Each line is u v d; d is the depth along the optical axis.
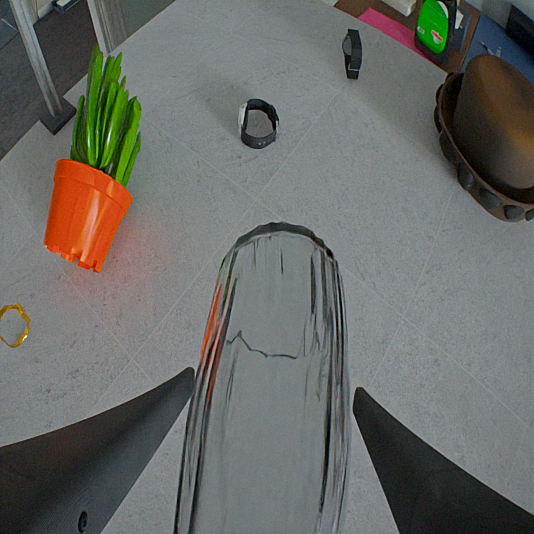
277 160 0.599
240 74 0.705
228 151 0.618
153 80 0.724
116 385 0.461
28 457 0.058
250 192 0.576
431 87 0.653
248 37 0.760
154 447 0.099
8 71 2.465
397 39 0.945
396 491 0.074
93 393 0.458
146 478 0.404
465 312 0.445
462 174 0.492
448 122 0.596
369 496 0.363
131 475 0.081
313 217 0.545
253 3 0.826
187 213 0.571
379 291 0.481
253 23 0.784
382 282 0.486
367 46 0.721
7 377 0.474
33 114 2.162
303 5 0.808
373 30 0.749
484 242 0.489
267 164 0.598
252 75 0.700
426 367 0.422
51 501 0.050
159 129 0.658
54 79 2.301
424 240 0.506
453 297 0.459
